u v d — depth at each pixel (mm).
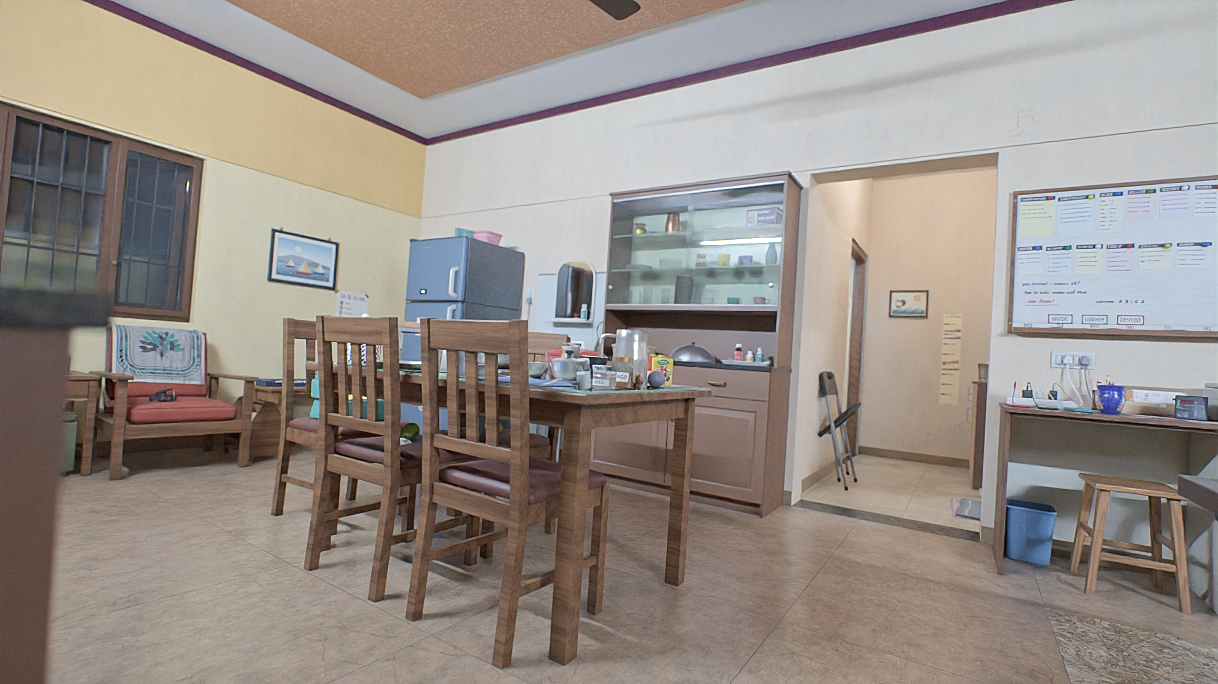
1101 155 2730
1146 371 2596
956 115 3073
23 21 3150
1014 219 2895
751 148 3714
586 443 1559
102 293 392
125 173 3619
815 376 4064
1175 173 2577
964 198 5465
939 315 5528
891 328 5758
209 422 3348
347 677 1392
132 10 3550
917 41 3200
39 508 374
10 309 353
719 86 3866
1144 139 2644
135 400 3289
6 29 3094
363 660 1473
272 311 4410
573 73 4064
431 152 5519
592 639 1668
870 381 5839
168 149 3818
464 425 2815
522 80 4219
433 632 1645
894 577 2335
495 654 1492
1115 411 2331
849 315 5864
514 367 1498
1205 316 2487
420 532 1732
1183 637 1903
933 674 1583
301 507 2763
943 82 3117
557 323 4536
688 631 1756
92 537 2173
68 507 2502
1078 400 2728
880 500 3753
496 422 1572
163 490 2879
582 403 1474
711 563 2371
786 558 2491
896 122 3239
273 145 4348
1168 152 2594
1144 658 1739
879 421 5770
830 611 1966
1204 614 2113
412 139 5395
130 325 3652
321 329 2020
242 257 4209
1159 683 1592
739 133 3766
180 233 3904
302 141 4535
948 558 2623
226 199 4100
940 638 1807
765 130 3668
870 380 5839
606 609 1874
